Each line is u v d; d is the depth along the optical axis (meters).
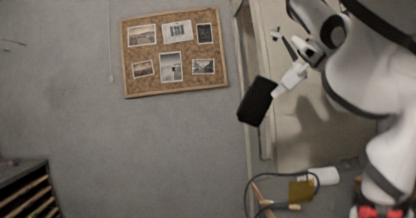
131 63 1.374
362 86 0.277
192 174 1.445
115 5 1.353
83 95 1.380
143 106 1.404
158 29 1.369
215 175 1.453
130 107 1.401
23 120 1.363
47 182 1.363
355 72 0.278
